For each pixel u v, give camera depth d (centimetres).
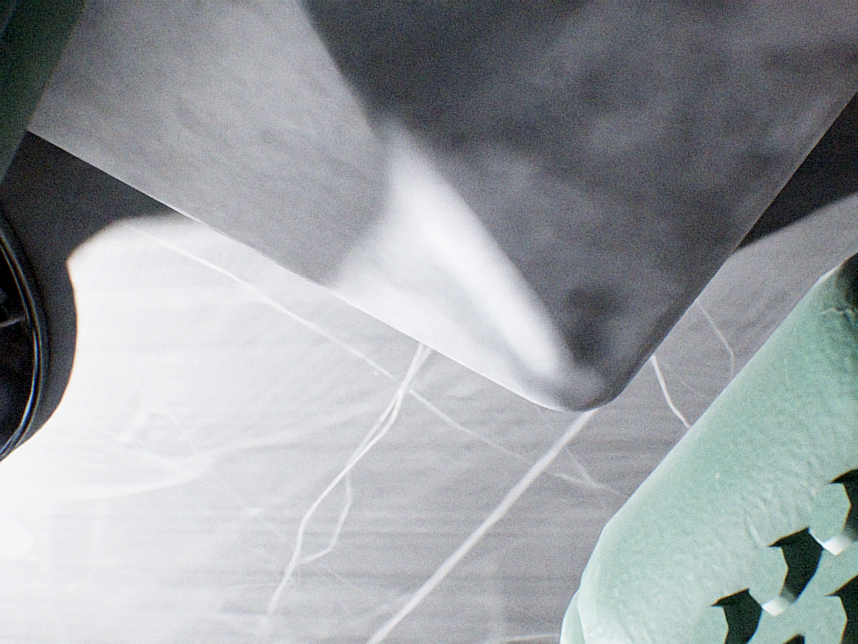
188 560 18.0
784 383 7.2
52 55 5.8
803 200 13.2
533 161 11.0
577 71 10.4
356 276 12.6
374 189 11.3
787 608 7.0
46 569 18.9
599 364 12.7
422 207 11.3
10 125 5.9
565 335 12.3
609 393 13.0
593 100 10.6
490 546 16.6
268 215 12.3
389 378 15.5
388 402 15.7
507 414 15.4
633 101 10.6
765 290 13.8
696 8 10.1
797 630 6.9
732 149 11.1
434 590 17.3
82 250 15.5
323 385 15.8
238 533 17.5
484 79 10.4
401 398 15.7
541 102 10.6
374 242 12.0
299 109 10.8
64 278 15.8
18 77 5.6
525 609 17.1
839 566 6.8
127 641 19.3
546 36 10.2
